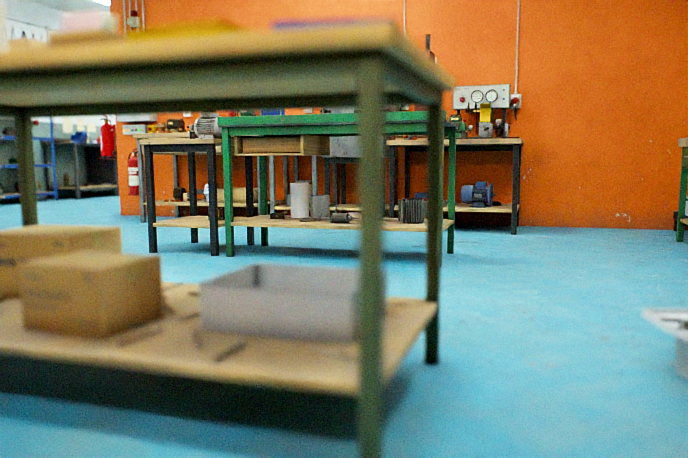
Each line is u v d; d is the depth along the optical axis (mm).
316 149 3834
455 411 1475
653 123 5028
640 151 5084
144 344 1398
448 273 3234
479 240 4515
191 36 1197
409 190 5699
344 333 1386
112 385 1659
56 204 8449
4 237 1863
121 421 1431
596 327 2194
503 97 5126
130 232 5145
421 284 2957
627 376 1703
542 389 1612
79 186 9405
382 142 1090
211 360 1284
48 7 9523
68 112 2108
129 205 6709
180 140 3805
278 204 6157
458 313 2403
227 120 3689
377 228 1089
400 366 1796
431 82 1549
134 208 6694
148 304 1575
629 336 2082
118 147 6659
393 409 1489
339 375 1190
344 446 1299
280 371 1215
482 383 1657
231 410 1489
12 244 1859
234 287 1471
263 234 4291
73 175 10149
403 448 1289
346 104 1800
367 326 1118
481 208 4956
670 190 5051
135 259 1550
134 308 1527
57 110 2121
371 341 1119
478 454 1261
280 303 1433
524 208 5426
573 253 3879
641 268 3345
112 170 10285
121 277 1479
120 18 6451
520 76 5300
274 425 1404
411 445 1302
